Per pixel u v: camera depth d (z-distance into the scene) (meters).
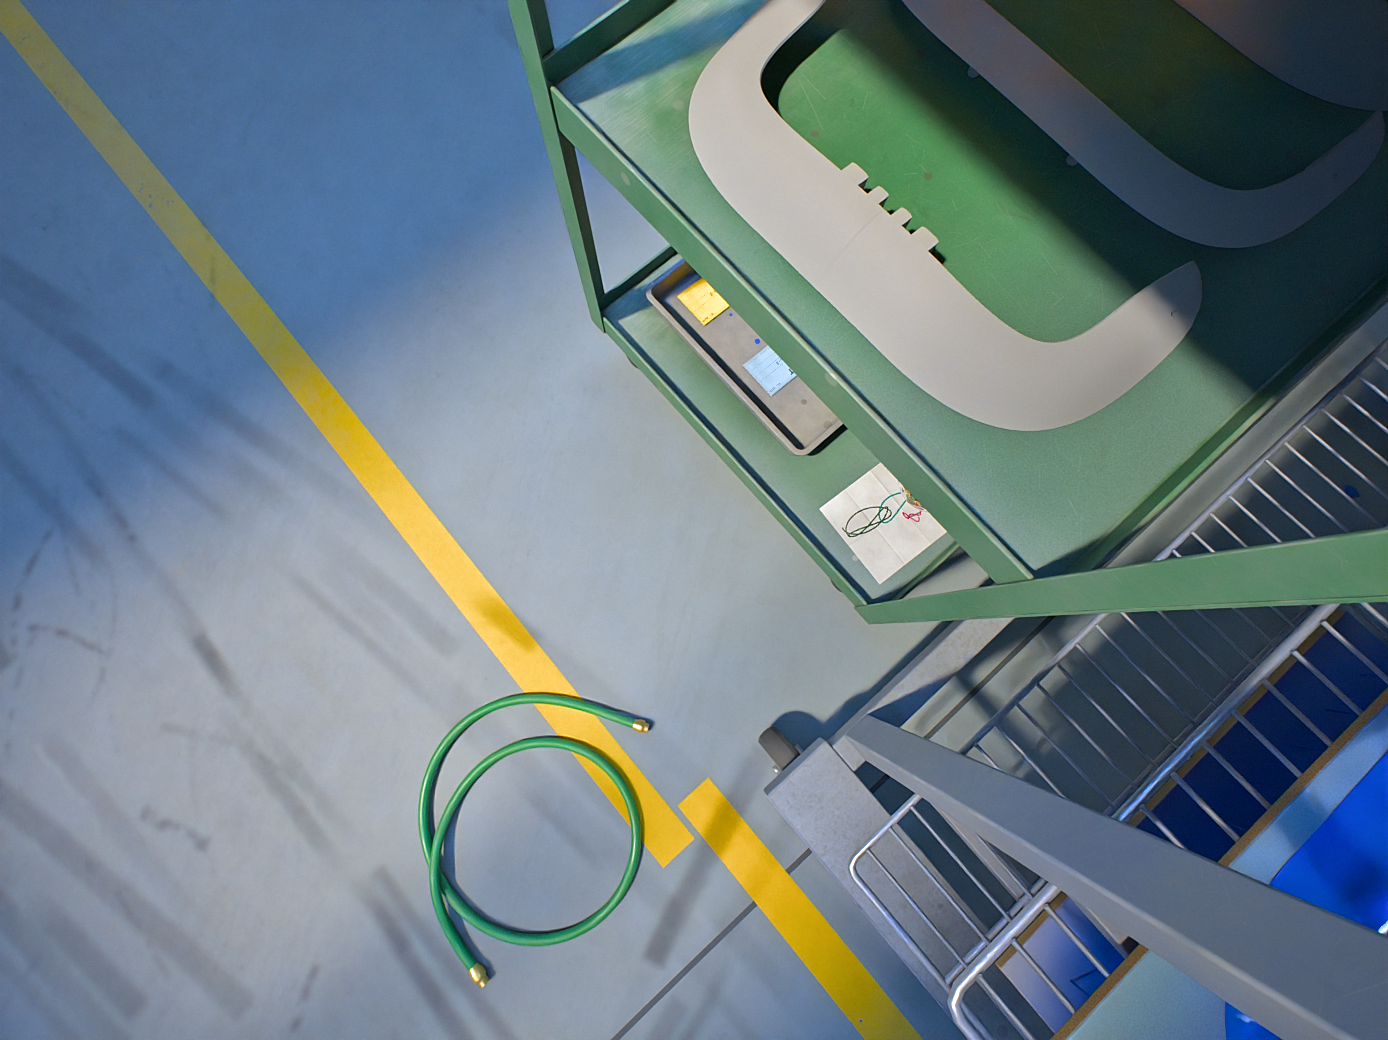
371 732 0.919
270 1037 0.844
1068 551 0.443
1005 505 0.450
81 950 0.867
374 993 0.852
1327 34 0.495
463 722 0.907
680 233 0.485
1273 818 0.386
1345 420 1.000
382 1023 0.845
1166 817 0.589
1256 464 0.672
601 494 0.987
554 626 0.947
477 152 1.112
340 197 1.097
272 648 0.944
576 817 0.894
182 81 1.145
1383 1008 0.193
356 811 0.898
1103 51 0.526
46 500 0.993
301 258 1.074
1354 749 0.392
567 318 1.047
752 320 0.488
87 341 1.046
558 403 1.017
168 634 0.950
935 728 0.913
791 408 0.854
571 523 0.978
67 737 0.922
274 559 0.971
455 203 1.092
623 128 0.516
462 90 1.138
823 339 0.477
